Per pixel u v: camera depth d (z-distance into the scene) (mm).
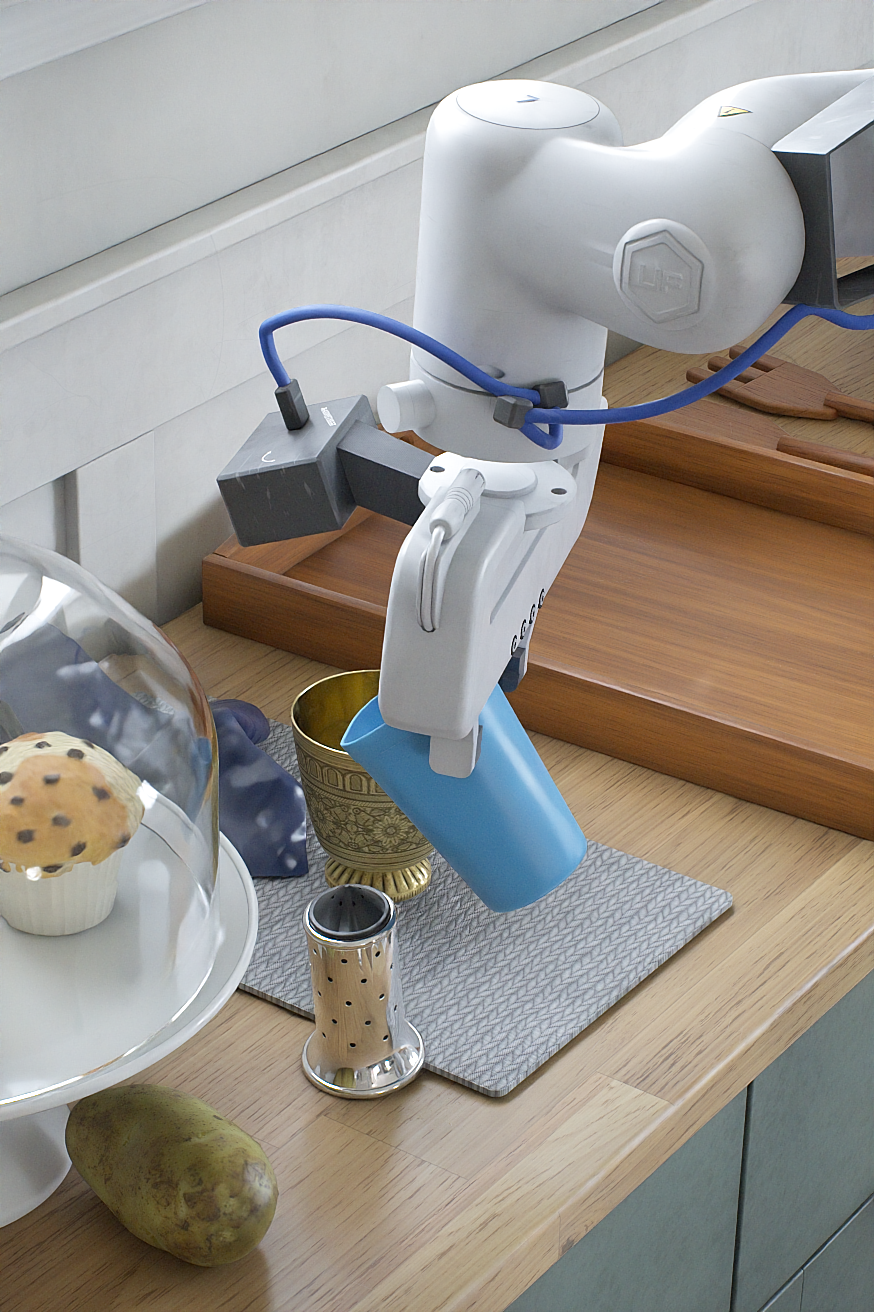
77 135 1643
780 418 2047
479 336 1253
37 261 1646
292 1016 1469
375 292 1884
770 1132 1552
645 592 1819
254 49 1742
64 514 1722
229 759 1591
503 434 1270
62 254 1660
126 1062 1247
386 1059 1414
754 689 1725
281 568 1828
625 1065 1441
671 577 1836
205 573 1775
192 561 1830
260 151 1773
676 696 1716
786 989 1496
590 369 1275
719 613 1799
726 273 1184
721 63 2138
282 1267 1316
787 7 2190
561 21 1984
